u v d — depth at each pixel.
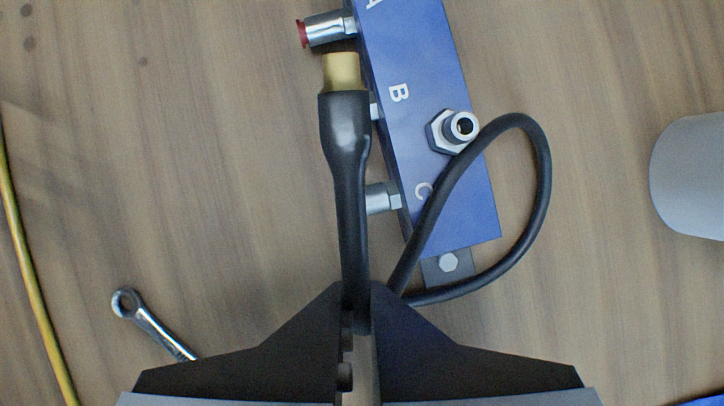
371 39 0.202
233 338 0.257
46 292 0.254
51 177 0.251
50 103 0.249
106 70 0.249
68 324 0.255
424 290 0.258
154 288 0.255
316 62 0.251
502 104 0.254
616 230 0.258
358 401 0.260
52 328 0.255
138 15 0.248
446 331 0.259
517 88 0.254
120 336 0.256
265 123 0.252
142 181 0.252
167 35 0.249
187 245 0.254
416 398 0.075
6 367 0.255
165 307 0.255
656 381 0.264
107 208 0.252
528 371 0.079
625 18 0.253
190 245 0.254
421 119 0.204
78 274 0.254
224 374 0.080
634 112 0.255
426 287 0.253
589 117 0.255
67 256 0.253
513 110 0.254
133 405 0.069
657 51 0.254
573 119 0.255
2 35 0.246
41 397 0.257
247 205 0.254
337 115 0.106
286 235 0.255
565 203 0.257
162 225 0.253
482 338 0.260
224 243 0.254
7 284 0.253
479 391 0.075
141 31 0.248
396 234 0.256
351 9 0.218
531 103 0.254
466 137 0.172
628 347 0.262
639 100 0.255
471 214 0.206
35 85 0.248
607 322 0.261
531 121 0.218
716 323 0.263
